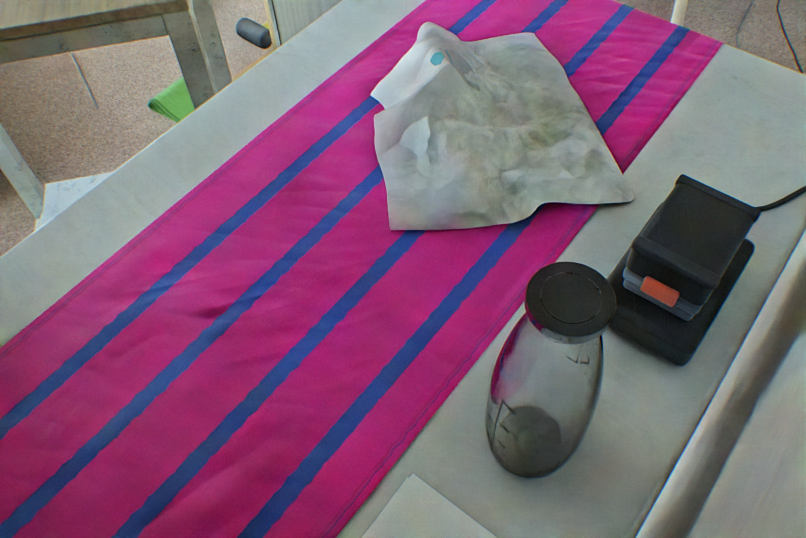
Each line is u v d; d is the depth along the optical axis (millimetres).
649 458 532
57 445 550
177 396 573
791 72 788
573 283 383
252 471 534
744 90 772
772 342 699
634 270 544
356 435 549
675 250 523
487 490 522
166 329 610
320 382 577
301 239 665
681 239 529
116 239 672
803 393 407
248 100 784
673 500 729
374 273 639
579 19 853
